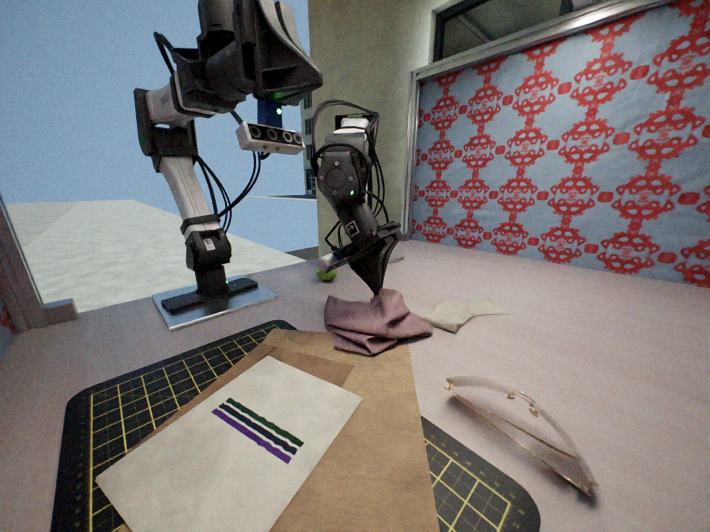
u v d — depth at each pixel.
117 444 0.271
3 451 0.267
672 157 0.669
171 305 0.551
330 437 0.273
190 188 0.570
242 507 0.214
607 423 0.294
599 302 0.595
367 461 0.251
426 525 0.203
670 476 0.240
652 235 0.721
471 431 0.286
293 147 0.371
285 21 0.306
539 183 0.879
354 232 0.437
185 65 0.372
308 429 0.281
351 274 0.795
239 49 0.303
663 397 0.329
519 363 0.394
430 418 0.302
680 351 0.419
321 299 0.621
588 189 0.795
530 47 0.821
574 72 0.764
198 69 0.374
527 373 0.373
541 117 0.840
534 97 0.842
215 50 0.380
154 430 0.284
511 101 0.888
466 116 0.999
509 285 0.699
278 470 0.241
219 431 0.280
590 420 0.298
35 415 0.309
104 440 0.275
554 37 0.769
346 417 0.296
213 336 0.470
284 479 0.233
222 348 0.430
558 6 2.830
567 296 0.628
